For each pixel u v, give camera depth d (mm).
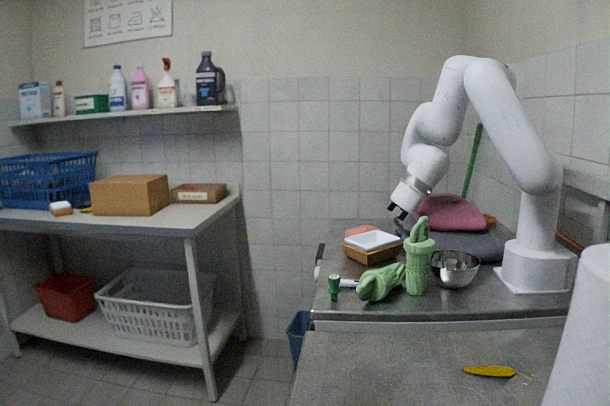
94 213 1460
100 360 1762
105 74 1852
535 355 467
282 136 1838
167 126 1878
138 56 1816
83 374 1628
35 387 1466
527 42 1013
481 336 530
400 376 452
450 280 670
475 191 1560
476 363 466
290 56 1757
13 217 1410
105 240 2065
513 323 605
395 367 471
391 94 1749
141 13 1759
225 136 1863
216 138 1869
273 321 2069
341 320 631
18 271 1810
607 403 208
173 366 1786
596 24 660
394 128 1782
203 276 1889
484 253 796
